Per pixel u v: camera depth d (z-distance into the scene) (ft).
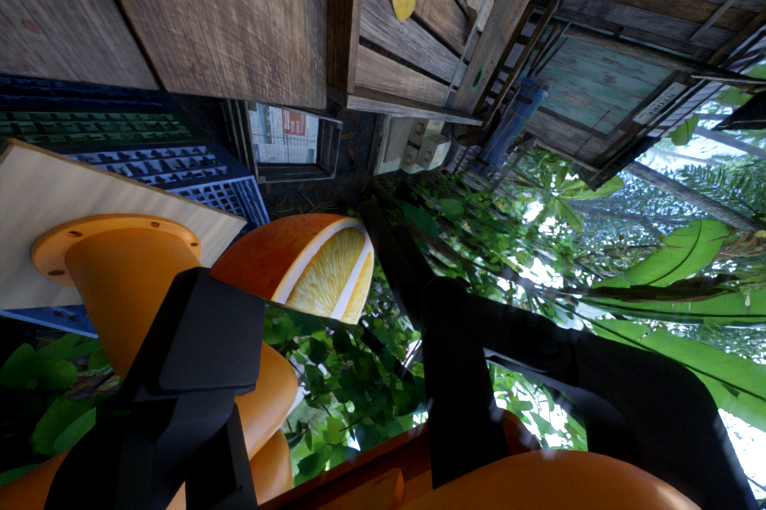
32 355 1.968
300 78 0.888
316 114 2.822
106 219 0.647
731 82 5.425
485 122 4.221
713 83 7.774
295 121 3.033
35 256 0.583
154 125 1.760
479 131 7.883
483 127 4.288
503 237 7.264
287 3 0.707
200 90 0.679
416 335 5.268
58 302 0.706
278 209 4.194
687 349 4.631
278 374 0.598
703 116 29.010
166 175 1.274
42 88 1.475
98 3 0.466
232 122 2.478
